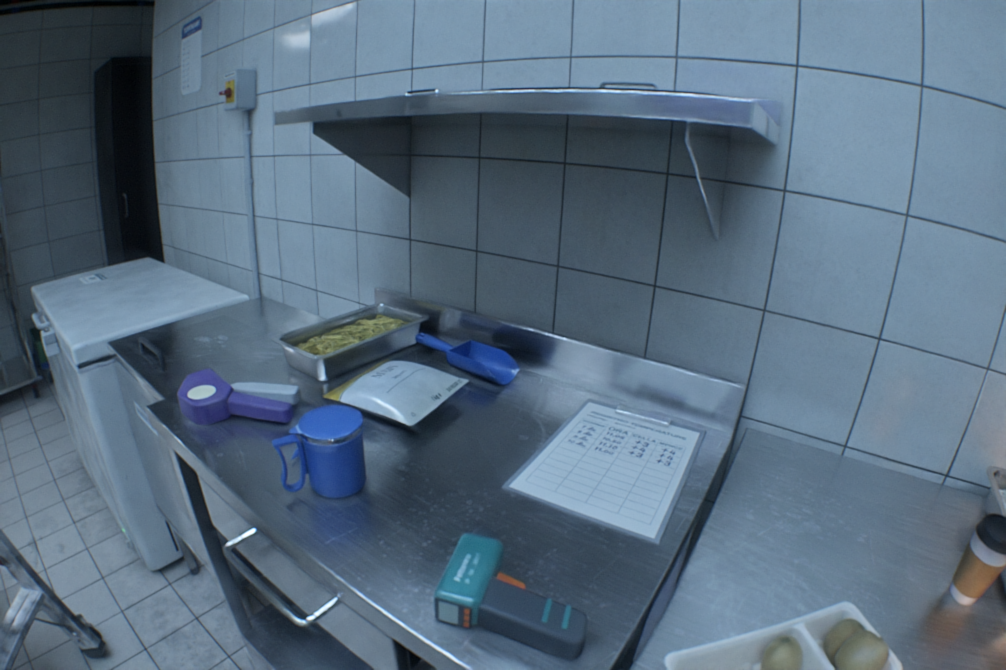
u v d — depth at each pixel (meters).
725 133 0.625
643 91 0.521
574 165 0.920
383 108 0.737
